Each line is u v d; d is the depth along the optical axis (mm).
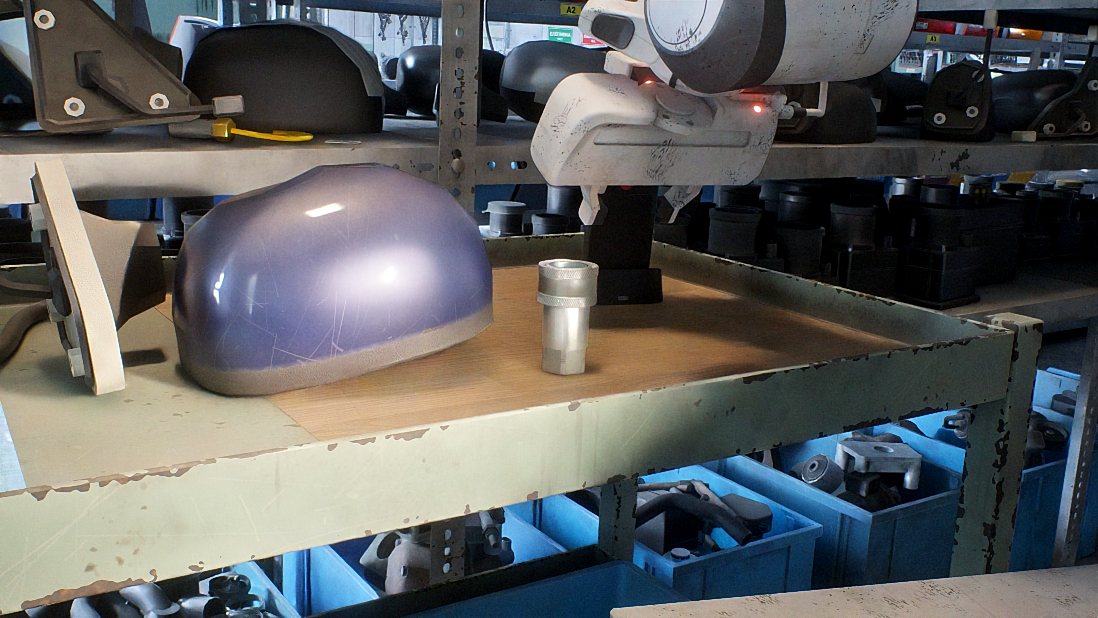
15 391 608
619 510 1150
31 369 650
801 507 1919
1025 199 1988
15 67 989
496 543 1477
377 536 1731
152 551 432
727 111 828
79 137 1014
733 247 1439
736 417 601
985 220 1745
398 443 484
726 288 967
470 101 1052
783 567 1708
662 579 1596
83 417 571
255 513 453
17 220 1226
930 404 698
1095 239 2131
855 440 2006
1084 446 1832
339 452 469
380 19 8483
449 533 1181
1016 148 1559
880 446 1957
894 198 1886
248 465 447
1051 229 2063
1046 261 2031
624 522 1157
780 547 1683
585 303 675
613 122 775
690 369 713
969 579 588
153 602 1290
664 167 841
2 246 1116
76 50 929
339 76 1153
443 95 1035
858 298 843
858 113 1436
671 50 634
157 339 729
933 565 1917
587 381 675
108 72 939
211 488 440
